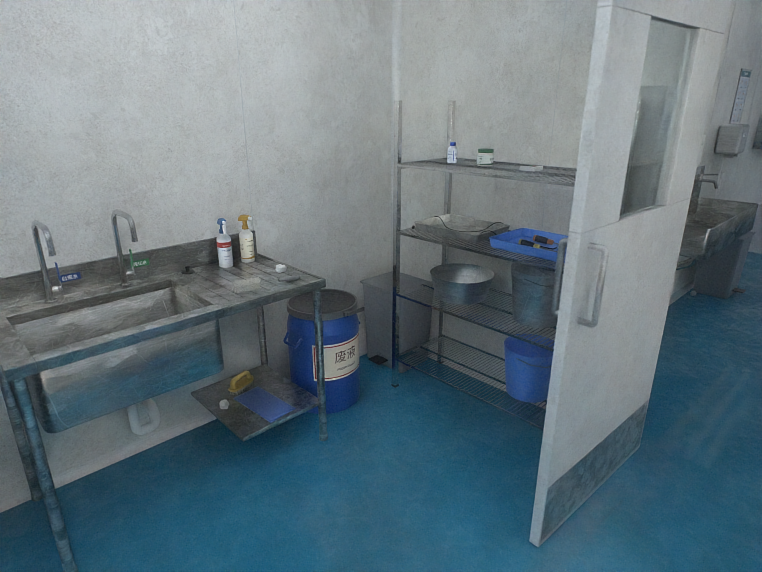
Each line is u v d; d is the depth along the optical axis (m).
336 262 3.090
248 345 2.794
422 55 2.882
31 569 1.840
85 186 2.058
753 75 4.428
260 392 2.541
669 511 2.089
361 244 3.198
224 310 1.953
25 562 1.868
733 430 2.603
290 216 2.778
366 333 3.310
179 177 2.310
